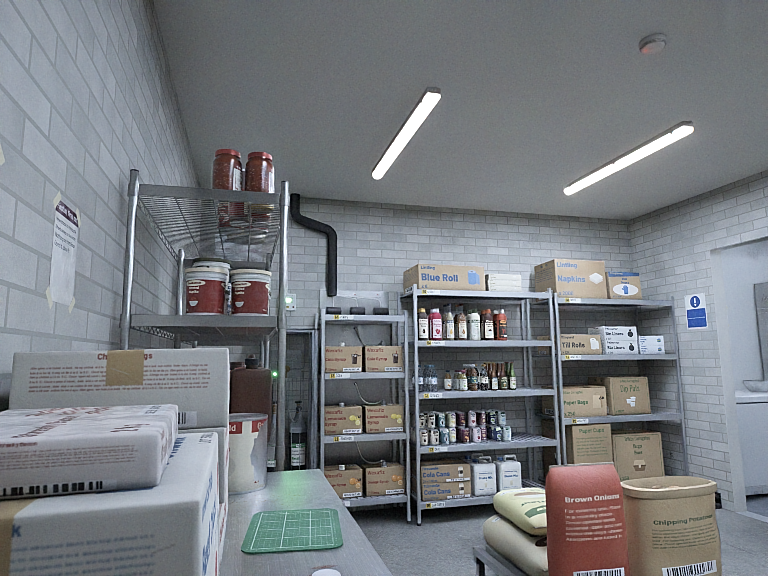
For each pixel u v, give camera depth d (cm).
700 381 438.1
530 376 468.5
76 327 119.5
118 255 156.5
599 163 370.9
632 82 261.4
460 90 267.8
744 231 402.7
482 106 285.1
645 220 504.0
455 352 458.3
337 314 420.3
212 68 245.4
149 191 157.6
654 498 221.8
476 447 398.3
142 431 42.6
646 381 455.3
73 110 113.5
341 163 366.4
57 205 105.3
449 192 432.8
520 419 465.5
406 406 396.8
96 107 130.2
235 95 270.7
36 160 94.6
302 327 426.8
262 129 311.0
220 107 283.4
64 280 110.6
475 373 411.7
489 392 407.3
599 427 428.7
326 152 346.6
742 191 405.2
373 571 79.0
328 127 309.2
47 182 100.0
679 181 410.6
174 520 37.2
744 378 536.5
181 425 76.7
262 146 335.8
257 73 250.1
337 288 438.8
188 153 324.8
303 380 421.1
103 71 135.4
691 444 445.1
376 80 257.4
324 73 250.7
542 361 479.1
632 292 459.7
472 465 403.6
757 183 393.3
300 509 111.1
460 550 330.2
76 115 115.5
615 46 230.9
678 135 309.2
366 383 431.6
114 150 148.5
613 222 521.0
